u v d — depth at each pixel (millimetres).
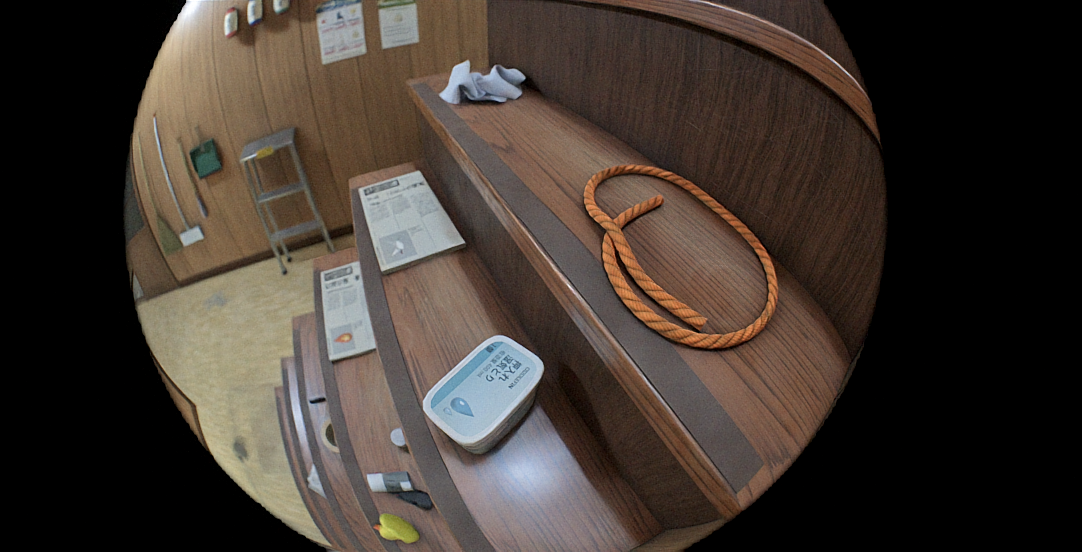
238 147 1570
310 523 629
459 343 449
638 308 218
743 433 133
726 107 275
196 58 1056
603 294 242
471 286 534
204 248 1724
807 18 207
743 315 213
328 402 541
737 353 186
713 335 193
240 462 764
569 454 315
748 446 121
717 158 307
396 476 380
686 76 310
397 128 2055
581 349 309
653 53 342
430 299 512
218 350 1361
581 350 310
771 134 232
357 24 1558
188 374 1085
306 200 2015
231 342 1443
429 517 367
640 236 294
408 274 554
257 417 1095
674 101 340
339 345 649
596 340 229
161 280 1523
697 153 332
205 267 1791
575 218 316
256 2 1079
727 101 271
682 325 215
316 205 1898
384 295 514
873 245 114
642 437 231
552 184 363
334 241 2243
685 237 291
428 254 575
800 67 160
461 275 553
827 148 170
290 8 1290
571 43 479
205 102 1272
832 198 175
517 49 640
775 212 249
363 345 655
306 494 693
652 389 178
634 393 194
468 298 515
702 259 267
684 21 263
